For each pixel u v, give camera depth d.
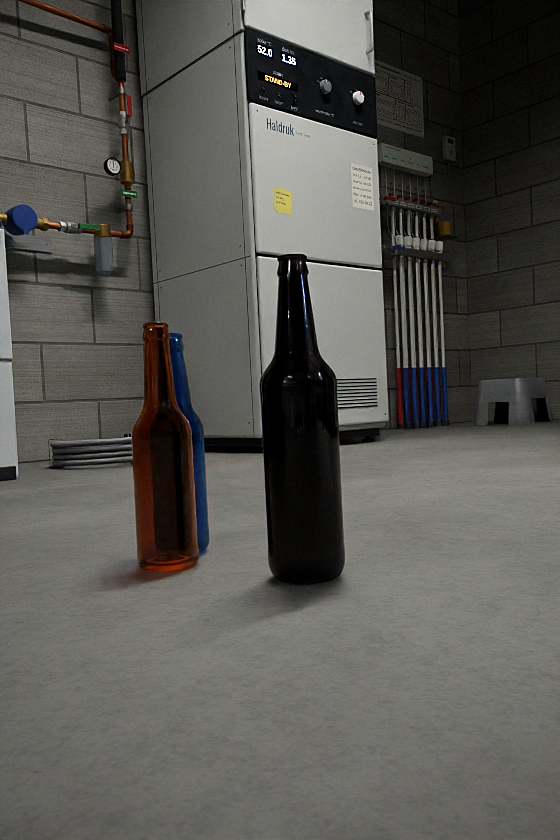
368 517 0.991
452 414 4.066
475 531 0.855
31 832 0.287
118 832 0.283
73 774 0.330
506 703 0.381
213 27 2.398
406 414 3.620
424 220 3.784
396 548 0.780
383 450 2.240
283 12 2.383
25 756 0.350
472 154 4.090
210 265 2.485
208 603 0.599
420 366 3.698
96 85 2.679
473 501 1.093
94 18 2.678
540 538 0.798
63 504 1.300
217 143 2.418
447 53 4.050
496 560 0.703
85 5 2.656
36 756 0.349
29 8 2.523
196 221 2.530
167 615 0.570
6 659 0.489
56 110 2.579
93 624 0.557
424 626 0.513
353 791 0.303
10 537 0.976
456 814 0.284
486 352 4.091
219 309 2.462
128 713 0.391
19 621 0.576
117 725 0.377
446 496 1.160
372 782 0.310
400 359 3.780
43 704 0.410
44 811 0.301
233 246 2.387
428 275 3.915
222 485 1.478
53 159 2.569
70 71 2.615
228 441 2.487
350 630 0.511
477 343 4.131
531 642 0.471
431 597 0.585
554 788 0.300
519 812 0.284
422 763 0.323
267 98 2.338
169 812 0.295
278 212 2.362
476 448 2.138
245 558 0.766
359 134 2.619
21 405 2.486
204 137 2.468
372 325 2.652
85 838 0.281
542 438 2.439
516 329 3.948
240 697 0.404
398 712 0.376
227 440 2.491
